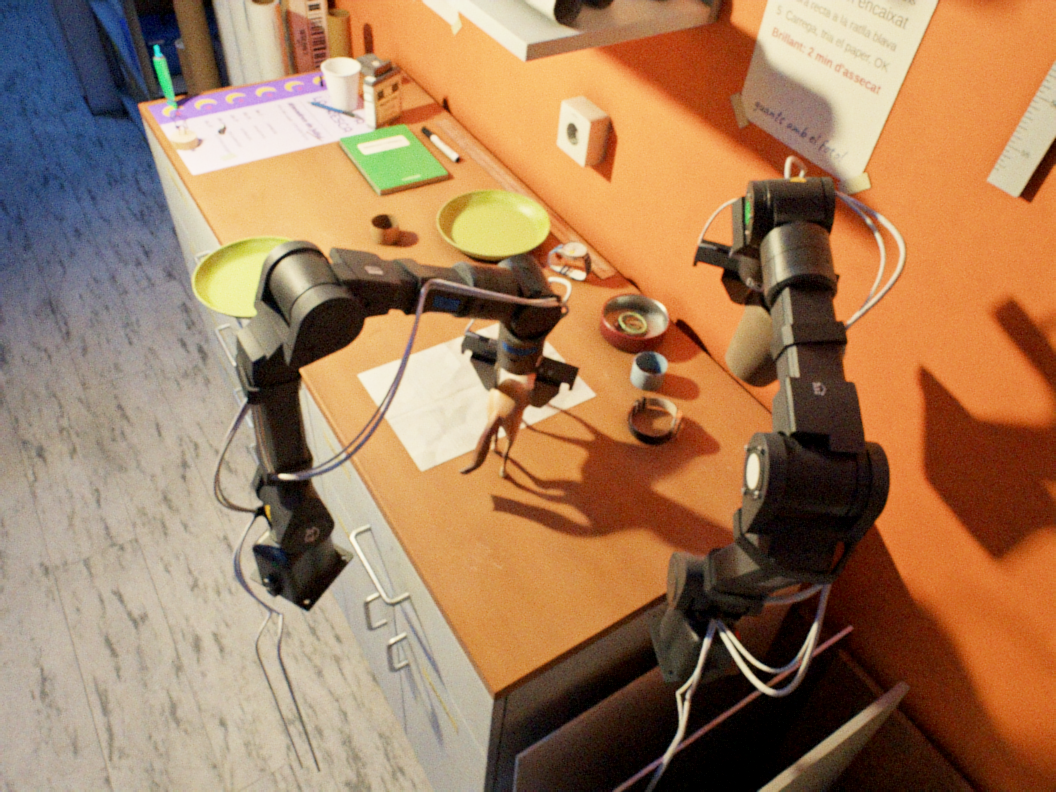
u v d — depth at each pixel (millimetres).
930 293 921
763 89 1020
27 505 2038
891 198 921
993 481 939
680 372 1253
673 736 1328
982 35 775
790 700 1192
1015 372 868
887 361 1007
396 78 1665
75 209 2897
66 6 3052
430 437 1124
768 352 900
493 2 984
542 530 1033
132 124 3320
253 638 1840
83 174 3050
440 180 1573
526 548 1013
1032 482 897
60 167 3070
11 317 2496
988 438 924
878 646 1210
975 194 836
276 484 801
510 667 904
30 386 2310
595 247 1482
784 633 1353
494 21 949
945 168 853
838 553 1212
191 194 1497
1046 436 864
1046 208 781
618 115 1288
